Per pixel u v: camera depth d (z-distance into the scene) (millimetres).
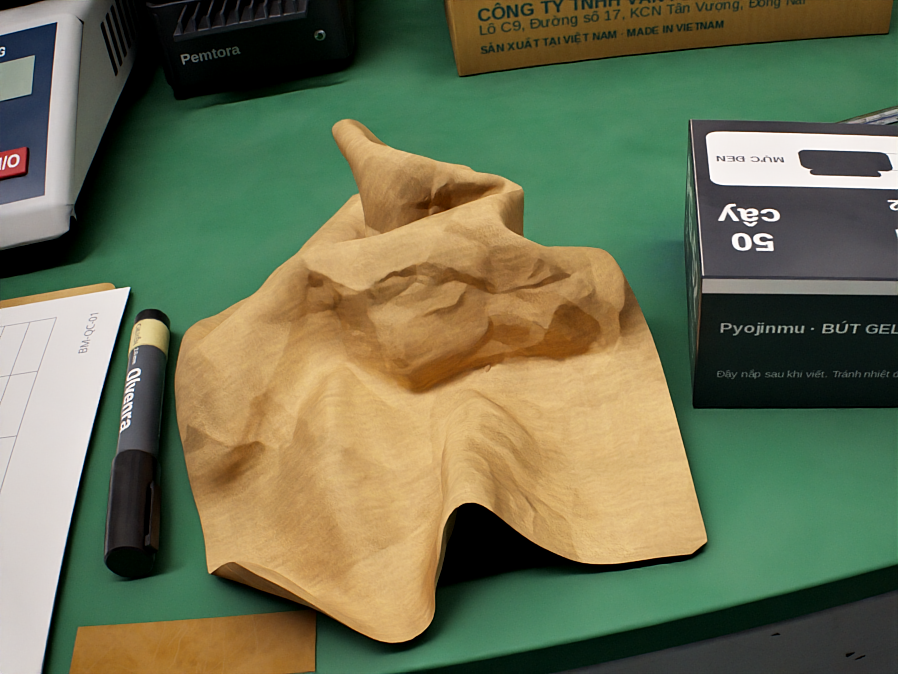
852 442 354
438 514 318
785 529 324
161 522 321
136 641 282
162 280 428
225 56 556
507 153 508
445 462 310
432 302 336
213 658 280
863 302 330
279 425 336
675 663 320
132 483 311
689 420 363
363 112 546
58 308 406
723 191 362
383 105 552
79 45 456
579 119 535
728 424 361
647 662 315
